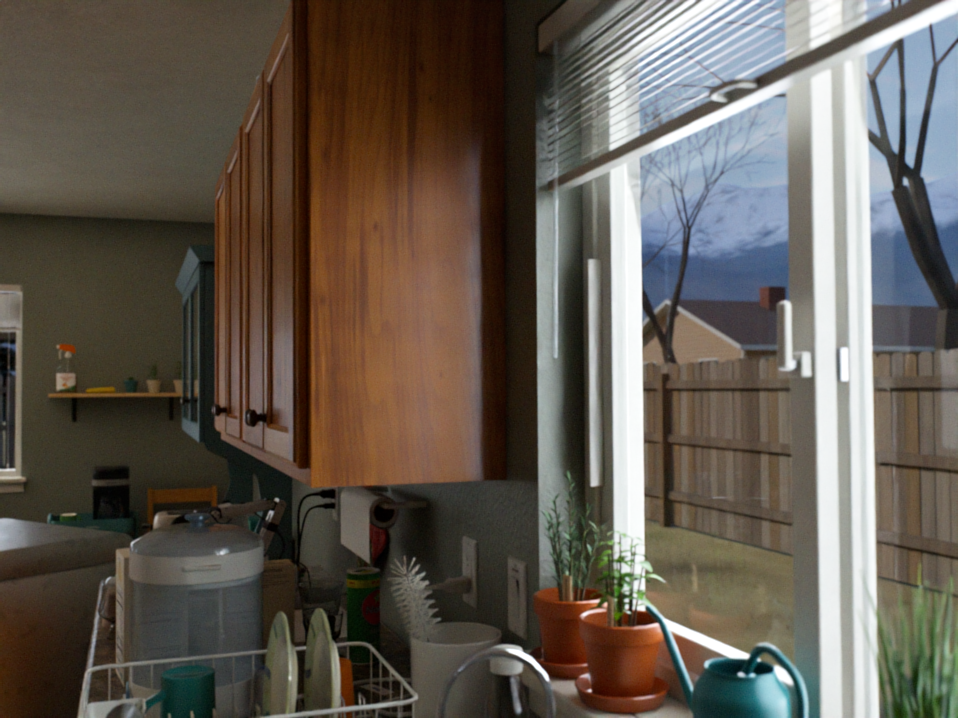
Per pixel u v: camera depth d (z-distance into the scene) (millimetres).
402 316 1478
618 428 1366
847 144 978
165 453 5695
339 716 1494
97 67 3010
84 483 5546
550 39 1380
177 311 5739
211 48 2849
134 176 4544
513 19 1510
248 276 2069
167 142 3925
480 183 1525
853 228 978
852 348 973
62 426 5517
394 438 1468
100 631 2214
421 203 1493
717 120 1042
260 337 1819
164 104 3404
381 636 2153
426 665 1437
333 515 2814
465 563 1698
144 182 4677
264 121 1774
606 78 1290
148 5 2528
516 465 1492
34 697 3053
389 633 2179
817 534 957
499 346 1528
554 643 1296
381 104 1476
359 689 1774
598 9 1259
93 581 3231
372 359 1461
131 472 5630
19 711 3012
